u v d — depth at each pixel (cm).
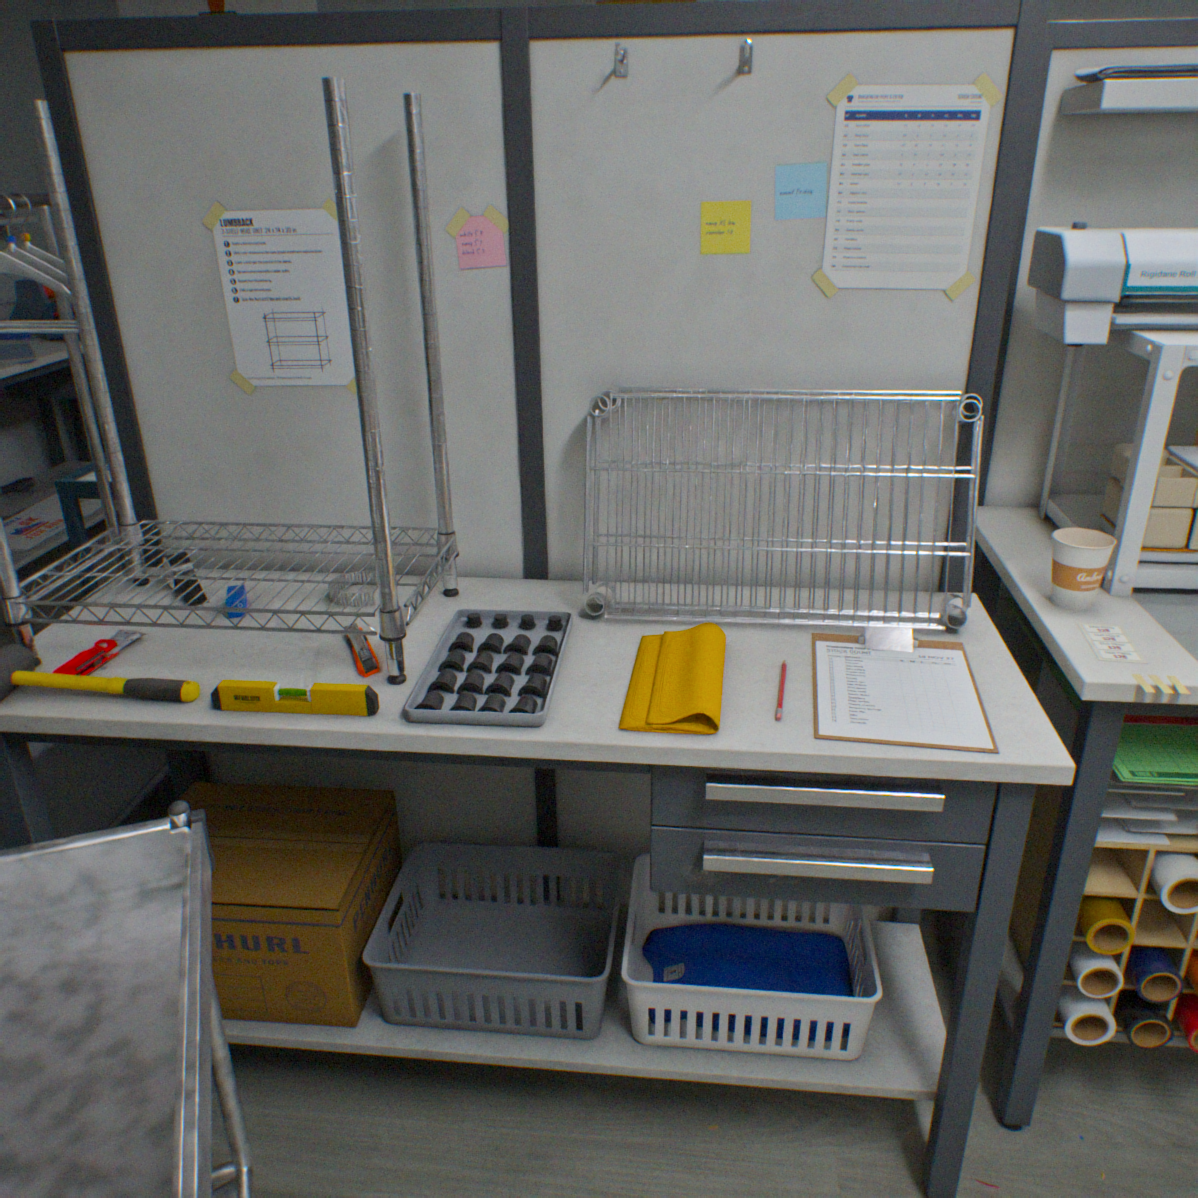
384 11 146.7
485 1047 167.2
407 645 156.4
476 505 177.2
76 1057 105.2
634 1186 165.7
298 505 180.9
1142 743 153.0
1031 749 127.1
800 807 134.0
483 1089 183.3
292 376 171.1
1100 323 156.6
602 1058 164.9
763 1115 177.7
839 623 158.5
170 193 161.2
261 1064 188.9
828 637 156.6
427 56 149.1
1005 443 198.3
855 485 168.4
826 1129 175.0
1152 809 153.5
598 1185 165.9
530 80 148.7
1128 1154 170.0
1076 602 155.1
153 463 180.7
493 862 193.3
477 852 192.9
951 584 172.7
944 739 128.9
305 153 156.5
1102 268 151.6
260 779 207.0
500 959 185.2
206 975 110.5
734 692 141.5
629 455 170.5
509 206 155.5
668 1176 167.3
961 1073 149.9
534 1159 170.4
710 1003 160.6
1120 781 151.0
